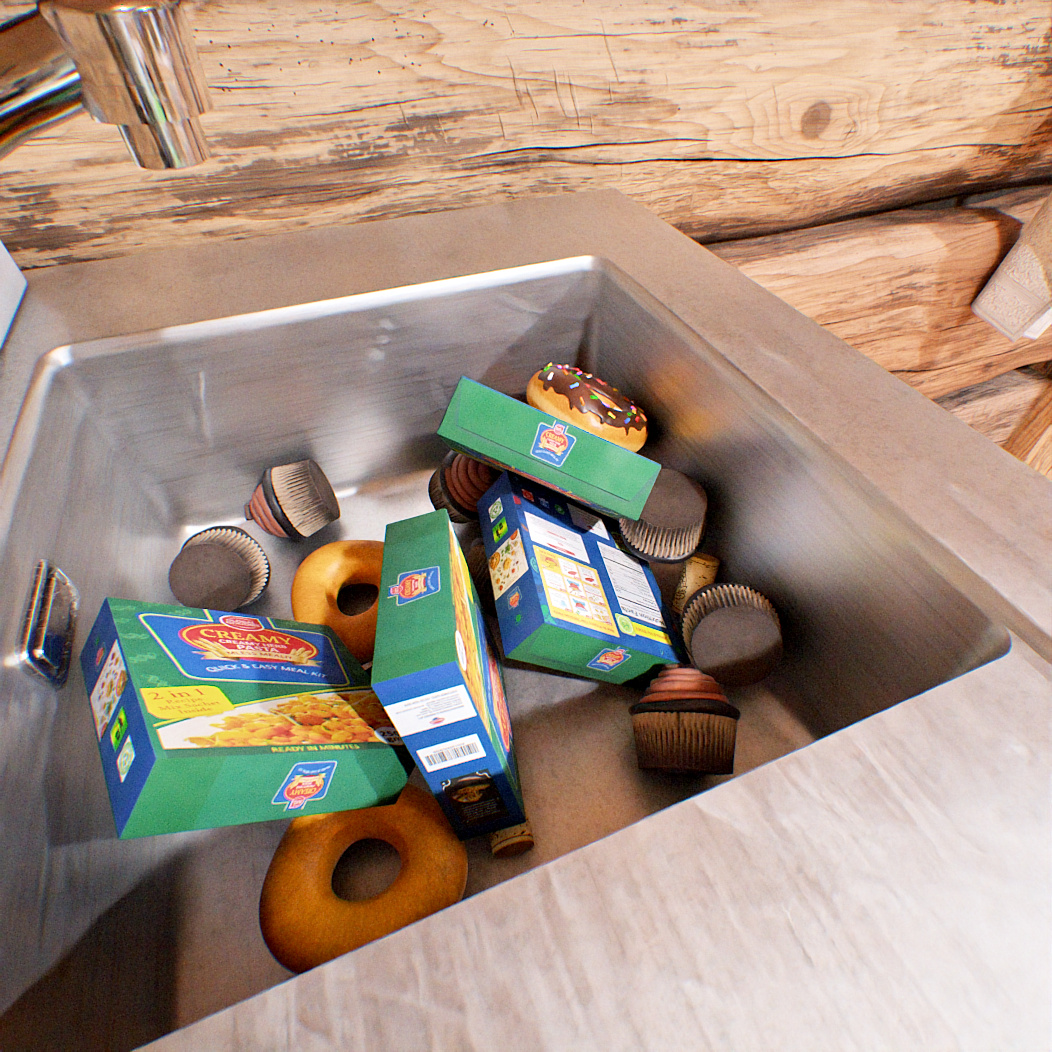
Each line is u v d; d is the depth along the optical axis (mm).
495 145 546
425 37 489
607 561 413
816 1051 155
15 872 225
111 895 277
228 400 450
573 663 358
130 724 245
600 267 486
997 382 1171
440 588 291
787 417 336
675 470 427
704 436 414
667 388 442
